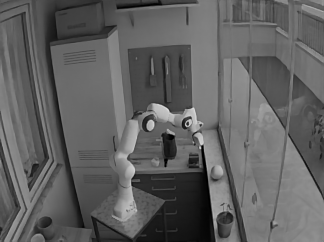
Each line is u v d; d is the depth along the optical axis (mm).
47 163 2529
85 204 2929
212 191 2154
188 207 2761
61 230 2143
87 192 2870
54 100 2641
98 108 2536
